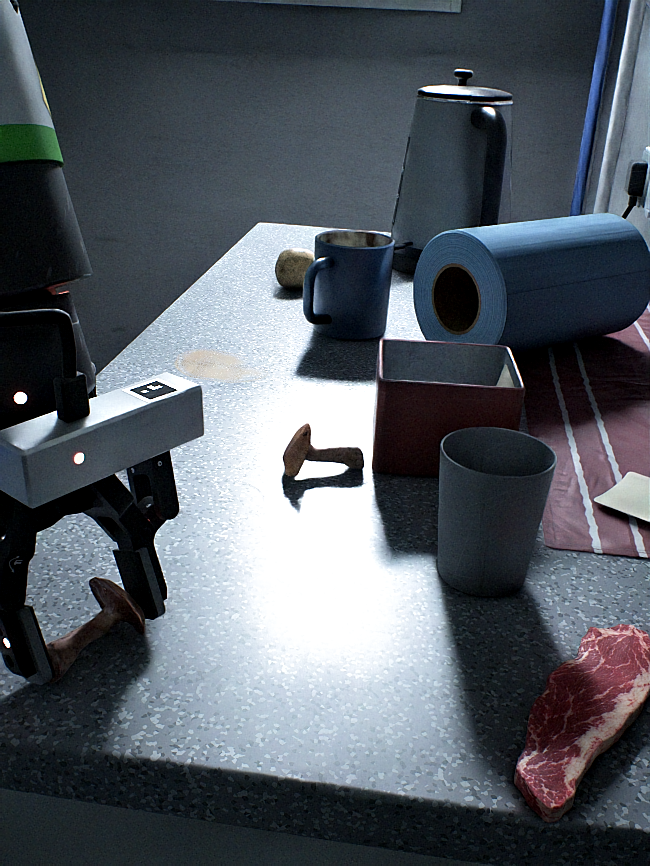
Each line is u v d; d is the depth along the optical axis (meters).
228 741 0.398
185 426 0.392
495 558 0.493
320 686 0.433
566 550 0.557
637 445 0.701
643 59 1.572
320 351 0.867
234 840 0.418
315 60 2.023
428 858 0.404
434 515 0.589
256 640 0.463
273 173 2.141
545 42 1.940
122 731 0.400
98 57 2.089
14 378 0.380
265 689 0.430
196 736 0.399
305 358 0.847
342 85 2.037
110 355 2.402
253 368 0.817
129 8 2.034
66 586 0.498
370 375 0.815
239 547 0.543
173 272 2.280
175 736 0.399
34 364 0.383
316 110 2.067
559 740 0.394
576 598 0.511
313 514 0.583
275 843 0.414
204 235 2.228
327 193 2.142
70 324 0.342
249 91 2.071
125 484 0.607
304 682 0.435
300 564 0.529
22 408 0.382
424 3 1.928
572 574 0.533
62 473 0.348
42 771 0.396
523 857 0.375
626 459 0.677
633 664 0.444
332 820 0.382
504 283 0.773
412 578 0.521
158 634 0.463
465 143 1.078
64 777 0.395
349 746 0.398
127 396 0.380
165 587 0.465
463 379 0.696
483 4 1.927
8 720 0.403
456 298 0.864
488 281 0.785
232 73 2.060
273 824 0.388
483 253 0.783
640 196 1.195
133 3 2.029
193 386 0.391
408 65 1.999
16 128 0.366
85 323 2.374
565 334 0.853
